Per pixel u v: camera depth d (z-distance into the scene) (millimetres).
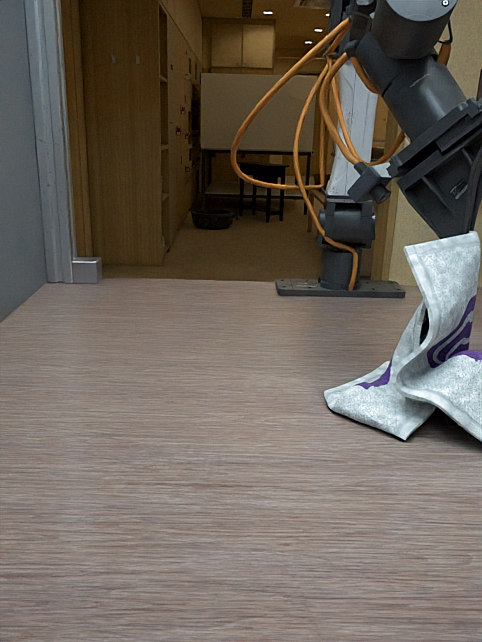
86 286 913
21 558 347
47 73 834
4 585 327
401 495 417
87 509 392
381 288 911
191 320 771
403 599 325
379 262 1878
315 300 875
